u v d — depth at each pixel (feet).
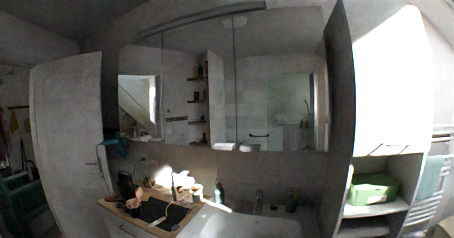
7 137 3.950
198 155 3.702
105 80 4.803
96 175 4.053
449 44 1.265
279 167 3.108
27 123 6.637
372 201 1.714
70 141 3.803
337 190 2.016
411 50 1.182
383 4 1.246
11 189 3.099
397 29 1.228
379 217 1.856
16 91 5.777
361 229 1.788
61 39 4.349
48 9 2.583
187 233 2.396
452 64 1.315
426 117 1.166
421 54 1.112
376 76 1.445
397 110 1.364
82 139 3.904
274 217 2.745
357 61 1.520
